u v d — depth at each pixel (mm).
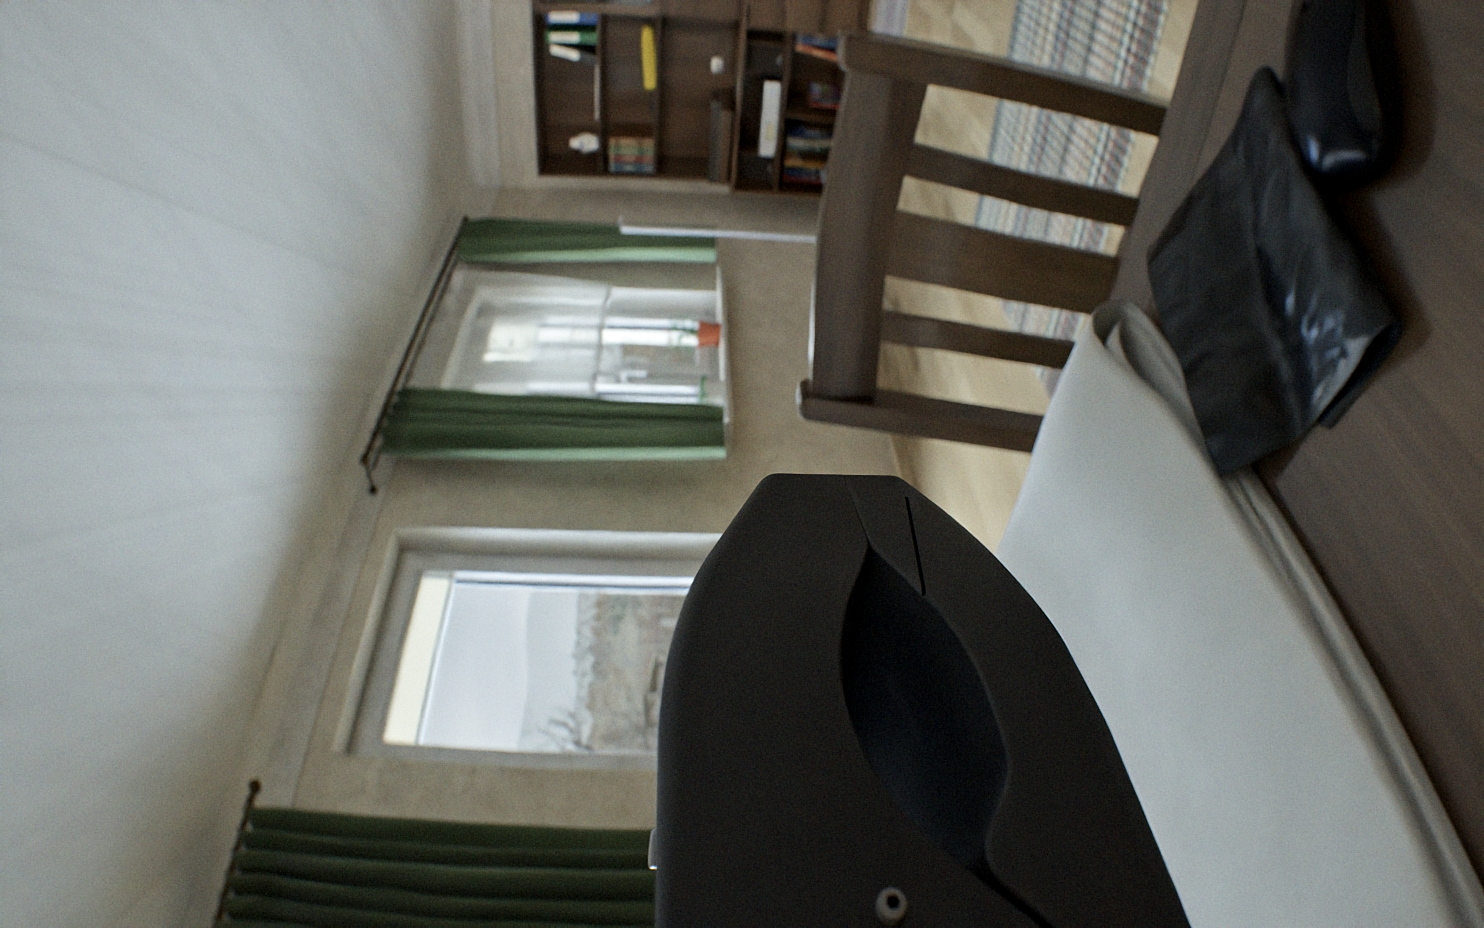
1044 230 2135
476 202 4796
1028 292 863
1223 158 396
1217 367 381
